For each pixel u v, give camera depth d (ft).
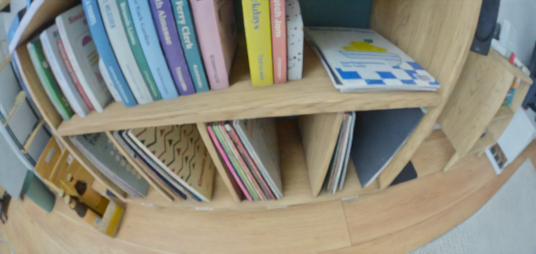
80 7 0.529
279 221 1.997
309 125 1.660
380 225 1.817
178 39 0.701
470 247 1.143
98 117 0.844
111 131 0.929
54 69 0.567
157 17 0.609
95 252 1.392
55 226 1.379
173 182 1.370
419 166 2.316
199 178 1.601
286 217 2.028
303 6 1.455
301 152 2.052
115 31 0.582
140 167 1.215
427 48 0.886
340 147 1.175
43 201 1.380
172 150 1.332
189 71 0.832
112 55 0.655
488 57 1.079
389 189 2.140
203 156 1.776
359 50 1.095
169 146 1.308
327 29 1.411
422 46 0.929
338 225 1.901
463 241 1.271
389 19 1.222
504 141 1.814
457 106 1.801
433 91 0.870
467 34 0.526
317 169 1.443
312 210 2.069
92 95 0.790
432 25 0.779
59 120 0.833
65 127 0.805
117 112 0.859
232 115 0.838
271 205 1.635
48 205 1.499
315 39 1.226
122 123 0.816
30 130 1.527
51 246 1.033
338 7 1.455
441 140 2.611
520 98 1.027
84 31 0.628
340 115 0.929
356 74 0.871
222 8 0.797
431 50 0.853
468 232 1.321
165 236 1.809
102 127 0.822
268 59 0.827
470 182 1.887
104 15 0.512
